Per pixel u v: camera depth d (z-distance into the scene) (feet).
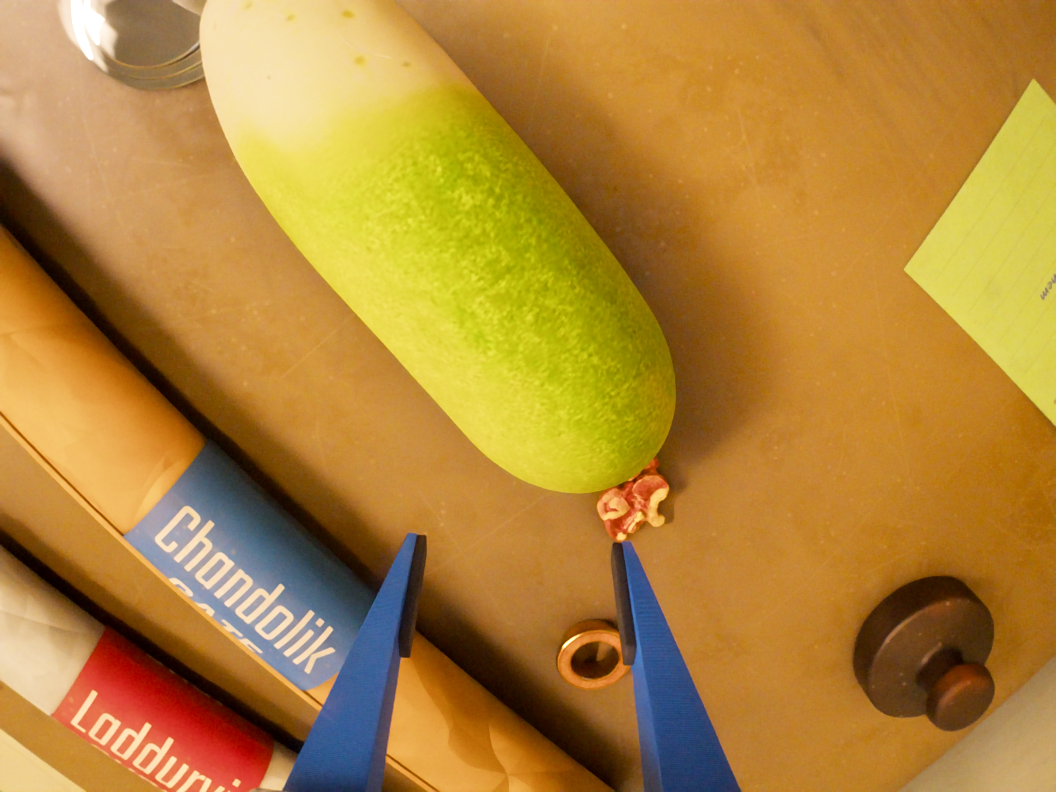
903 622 1.146
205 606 0.966
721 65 0.923
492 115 0.762
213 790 1.064
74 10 0.824
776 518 1.144
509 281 0.739
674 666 0.459
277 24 0.693
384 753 0.431
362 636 0.473
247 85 0.709
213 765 1.067
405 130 0.703
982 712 1.080
